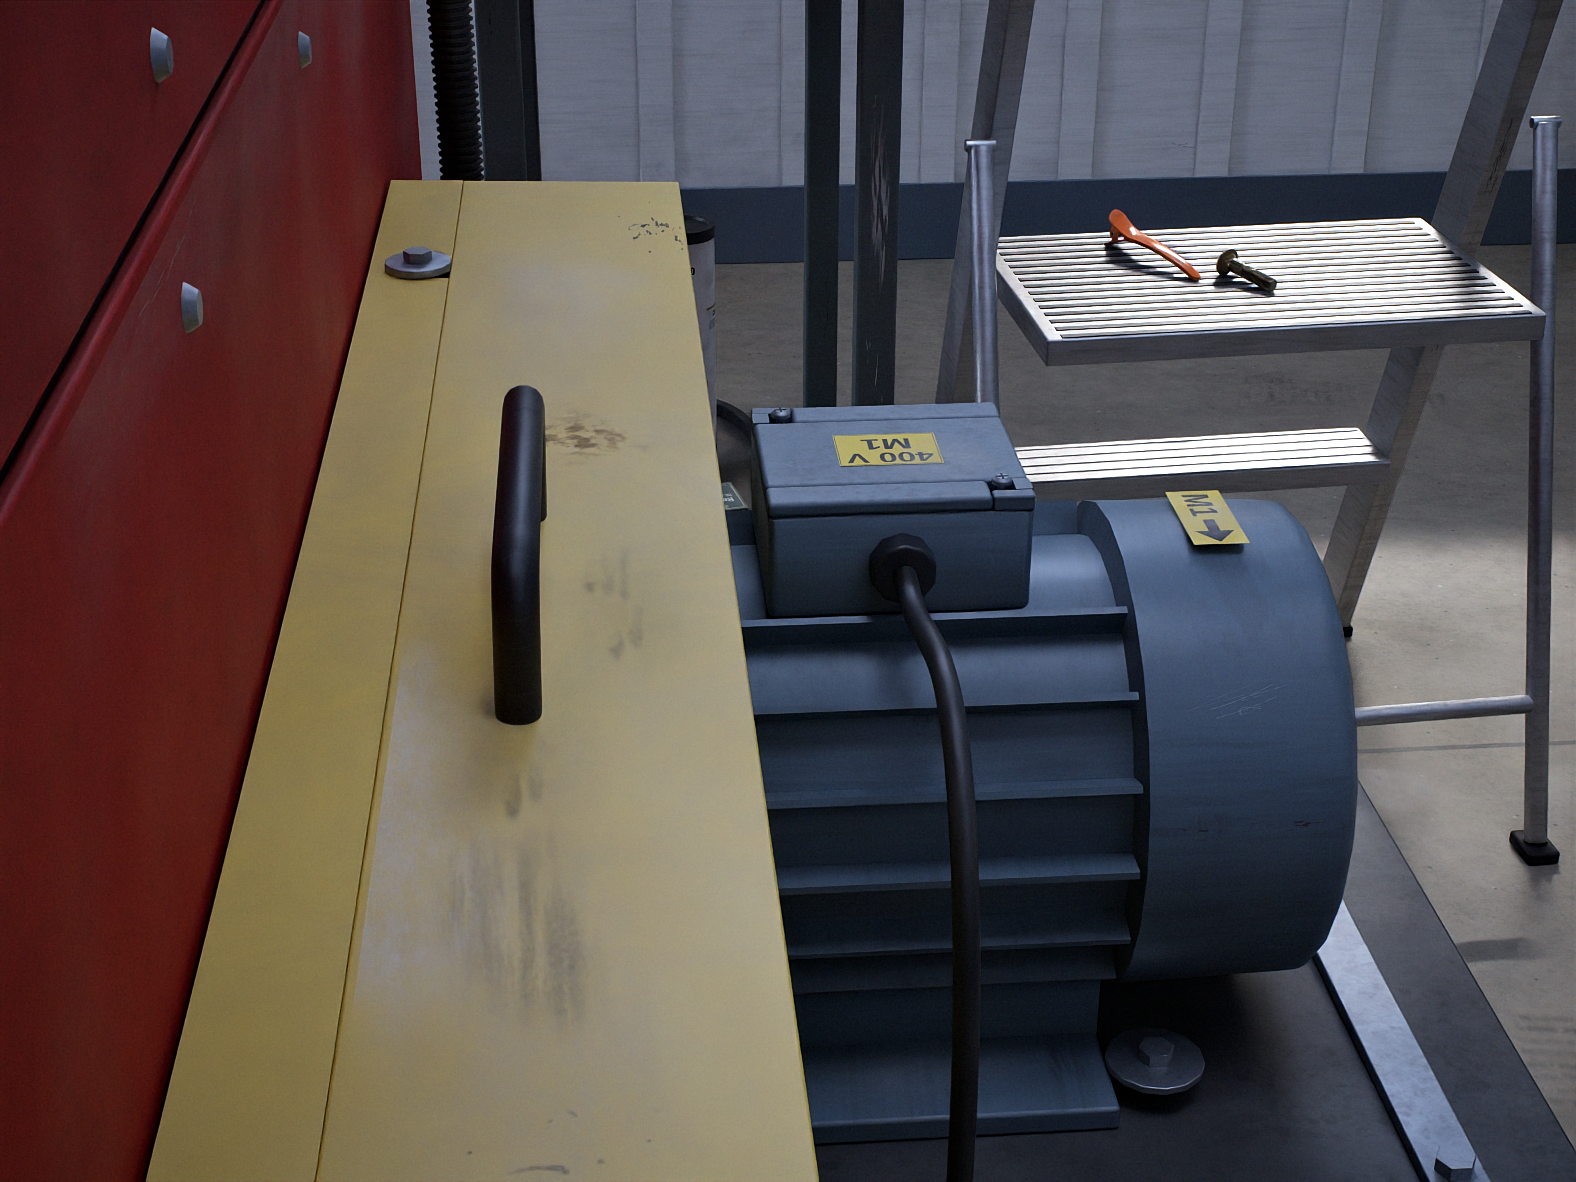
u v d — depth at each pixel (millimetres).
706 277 1930
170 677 476
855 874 865
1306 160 3332
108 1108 406
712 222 1930
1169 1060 921
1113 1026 966
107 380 426
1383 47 3266
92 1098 394
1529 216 3382
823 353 2161
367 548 668
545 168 3244
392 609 634
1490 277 1861
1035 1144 900
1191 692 863
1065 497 2067
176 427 492
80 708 396
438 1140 438
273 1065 456
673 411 769
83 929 392
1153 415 2805
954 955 728
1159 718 859
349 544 670
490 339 825
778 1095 453
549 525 686
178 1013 472
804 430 908
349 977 483
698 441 747
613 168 3252
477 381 789
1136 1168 887
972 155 1764
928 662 764
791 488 858
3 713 346
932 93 3229
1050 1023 941
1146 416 2802
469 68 1078
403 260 891
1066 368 2946
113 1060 411
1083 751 870
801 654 874
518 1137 439
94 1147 395
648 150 3232
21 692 357
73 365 408
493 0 1586
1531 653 1901
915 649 877
